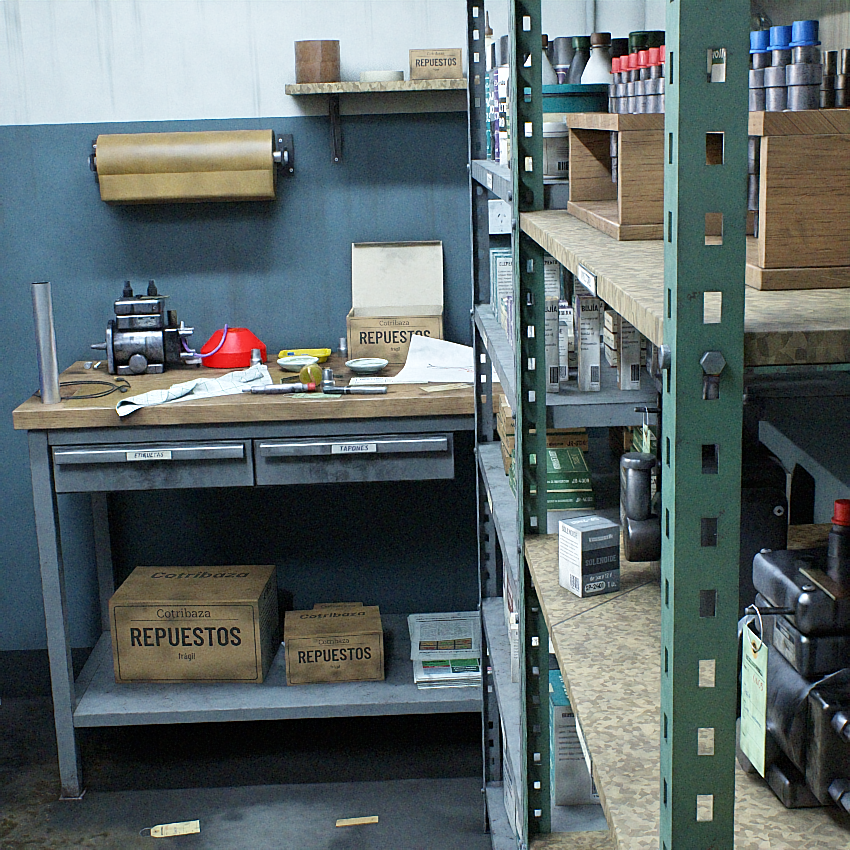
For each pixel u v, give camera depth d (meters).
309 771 3.118
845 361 0.715
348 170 3.302
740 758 1.076
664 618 0.766
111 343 3.145
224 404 2.814
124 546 3.492
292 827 2.874
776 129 0.842
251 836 2.843
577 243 1.211
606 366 1.942
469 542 3.513
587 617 1.429
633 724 1.177
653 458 1.484
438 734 3.284
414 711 2.996
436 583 3.535
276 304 3.368
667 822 0.779
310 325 3.381
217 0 3.209
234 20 3.220
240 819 2.913
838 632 1.002
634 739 1.149
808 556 1.037
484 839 2.803
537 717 1.773
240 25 3.222
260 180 3.155
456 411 2.830
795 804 1.026
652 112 1.283
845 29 1.823
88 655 3.553
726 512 0.727
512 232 1.671
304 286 3.360
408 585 3.534
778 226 0.855
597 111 1.819
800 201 0.852
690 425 0.716
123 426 2.841
